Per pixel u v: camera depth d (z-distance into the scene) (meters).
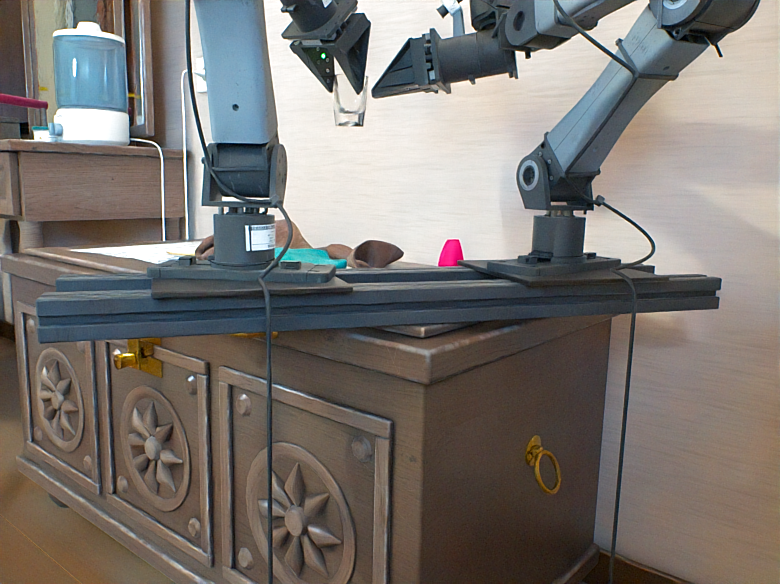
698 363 1.014
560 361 0.912
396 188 1.356
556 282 0.734
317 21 0.885
